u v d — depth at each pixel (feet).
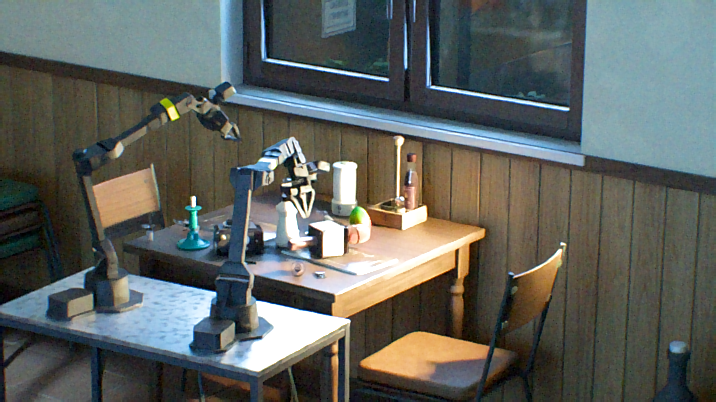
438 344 19.973
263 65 22.373
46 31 23.783
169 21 22.625
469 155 20.664
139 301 18.621
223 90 18.720
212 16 22.242
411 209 20.641
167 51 22.745
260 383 17.080
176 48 22.656
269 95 22.149
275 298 19.140
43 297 18.792
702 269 19.385
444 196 20.969
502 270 20.752
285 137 22.030
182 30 22.543
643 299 19.845
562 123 20.285
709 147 19.041
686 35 18.915
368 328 21.961
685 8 18.857
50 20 23.703
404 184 20.620
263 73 22.399
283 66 22.211
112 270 18.487
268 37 22.393
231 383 23.016
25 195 23.067
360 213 20.161
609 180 19.763
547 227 20.312
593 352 20.336
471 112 20.898
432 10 21.000
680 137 19.197
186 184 23.040
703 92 18.947
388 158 21.280
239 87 22.512
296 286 18.742
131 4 22.901
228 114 22.433
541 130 20.534
